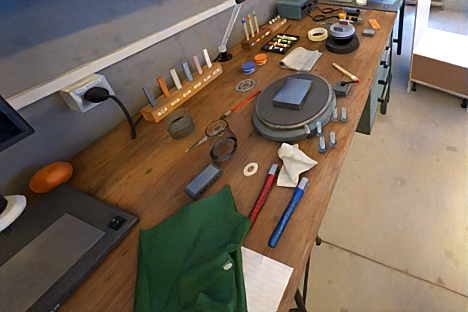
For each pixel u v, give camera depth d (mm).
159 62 848
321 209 534
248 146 673
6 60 533
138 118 753
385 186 1360
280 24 1333
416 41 1924
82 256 447
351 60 1049
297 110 727
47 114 602
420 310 943
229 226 499
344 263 1067
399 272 1041
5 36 528
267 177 578
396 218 1221
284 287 424
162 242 479
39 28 574
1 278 419
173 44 888
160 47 845
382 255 1092
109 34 703
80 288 423
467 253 1098
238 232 481
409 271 1044
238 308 399
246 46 1114
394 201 1291
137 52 778
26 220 498
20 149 567
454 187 1356
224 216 517
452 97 1994
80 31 643
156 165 624
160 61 851
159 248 471
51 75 601
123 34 736
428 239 1144
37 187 542
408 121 1771
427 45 1978
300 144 679
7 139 374
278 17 1335
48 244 462
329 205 1274
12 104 537
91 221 497
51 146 616
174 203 544
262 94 788
